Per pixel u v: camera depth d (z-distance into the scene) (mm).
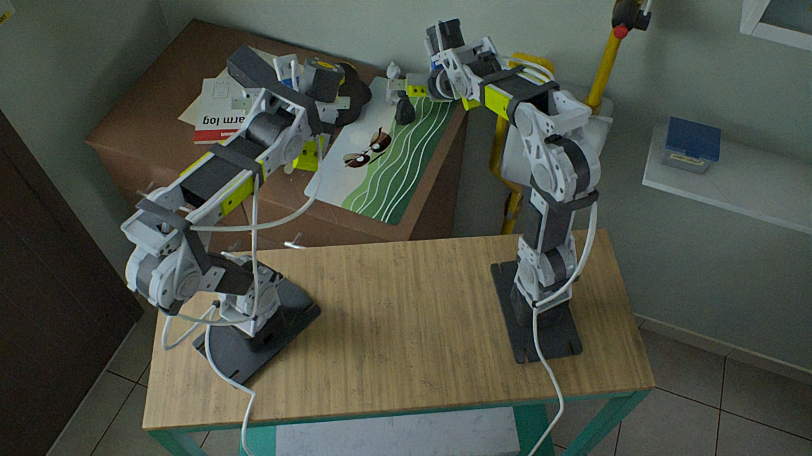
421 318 1182
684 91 1361
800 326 1846
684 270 1838
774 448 1935
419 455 1661
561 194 889
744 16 1103
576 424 1967
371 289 1215
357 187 1392
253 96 1014
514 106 902
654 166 1369
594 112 1353
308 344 1148
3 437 1681
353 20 1544
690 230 1696
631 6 1139
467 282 1228
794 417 1992
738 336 1999
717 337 2045
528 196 1832
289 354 1136
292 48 1648
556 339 1153
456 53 1088
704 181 1349
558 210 914
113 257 1909
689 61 1299
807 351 1929
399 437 1687
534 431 1804
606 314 1195
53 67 1459
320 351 1140
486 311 1194
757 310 1860
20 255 1548
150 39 1759
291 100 875
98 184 1740
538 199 956
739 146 1409
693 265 1806
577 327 1179
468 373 1123
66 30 1462
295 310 1175
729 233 1651
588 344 1160
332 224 1347
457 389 1106
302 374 1115
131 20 1661
